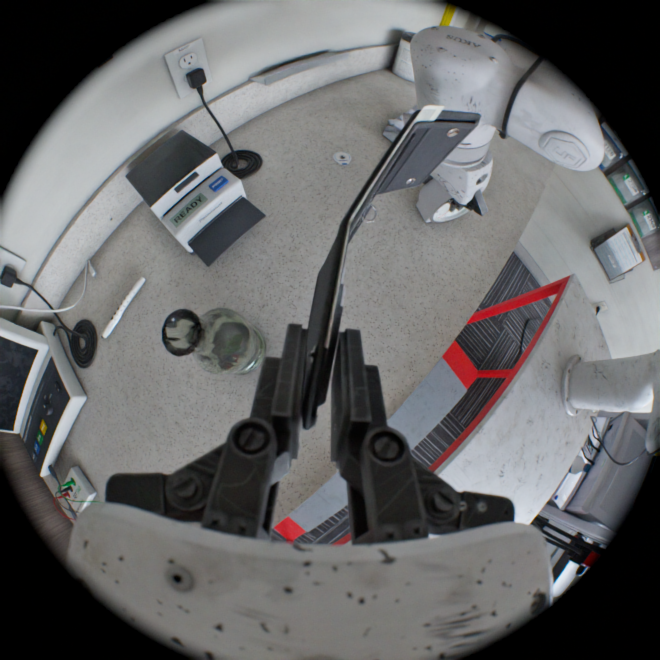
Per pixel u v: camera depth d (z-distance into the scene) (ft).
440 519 0.165
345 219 0.270
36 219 0.660
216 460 0.193
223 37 0.667
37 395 0.919
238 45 0.789
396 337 1.285
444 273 1.352
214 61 0.814
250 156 1.359
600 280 3.076
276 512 1.126
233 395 1.195
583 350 1.256
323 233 1.332
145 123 0.887
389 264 1.334
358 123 1.479
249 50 0.875
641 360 0.613
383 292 1.311
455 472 1.098
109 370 1.152
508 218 1.461
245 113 1.342
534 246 4.181
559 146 0.290
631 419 1.763
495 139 1.607
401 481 0.178
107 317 1.189
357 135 1.458
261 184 1.353
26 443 0.840
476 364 4.361
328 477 1.171
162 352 1.194
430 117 0.295
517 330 4.526
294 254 1.306
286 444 0.215
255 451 0.194
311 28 0.898
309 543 3.729
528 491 1.101
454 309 1.328
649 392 0.528
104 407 1.119
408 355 1.277
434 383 3.191
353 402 0.225
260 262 1.289
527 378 1.190
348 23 0.953
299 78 1.316
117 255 1.240
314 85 1.476
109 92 0.513
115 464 1.076
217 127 1.287
